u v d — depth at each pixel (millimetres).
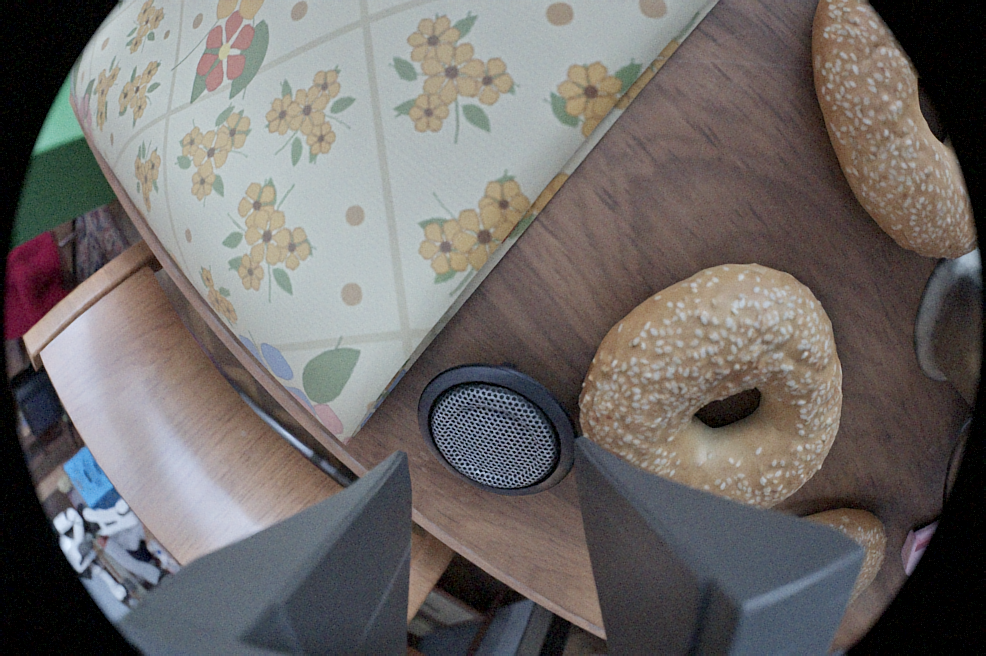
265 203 139
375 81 122
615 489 73
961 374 69
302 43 122
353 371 147
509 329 147
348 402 153
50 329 207
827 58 67
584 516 97
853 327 106
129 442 234
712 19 87
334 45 120
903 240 76
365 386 147
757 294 97
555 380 150
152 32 134
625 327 117
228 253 144
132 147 146
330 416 164
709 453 120
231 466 277
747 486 112
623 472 79
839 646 169
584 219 125
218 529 244
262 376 206
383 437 191
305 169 137
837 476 127
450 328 155
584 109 108
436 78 116
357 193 136
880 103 60
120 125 145
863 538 110
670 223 117
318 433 208
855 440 119
